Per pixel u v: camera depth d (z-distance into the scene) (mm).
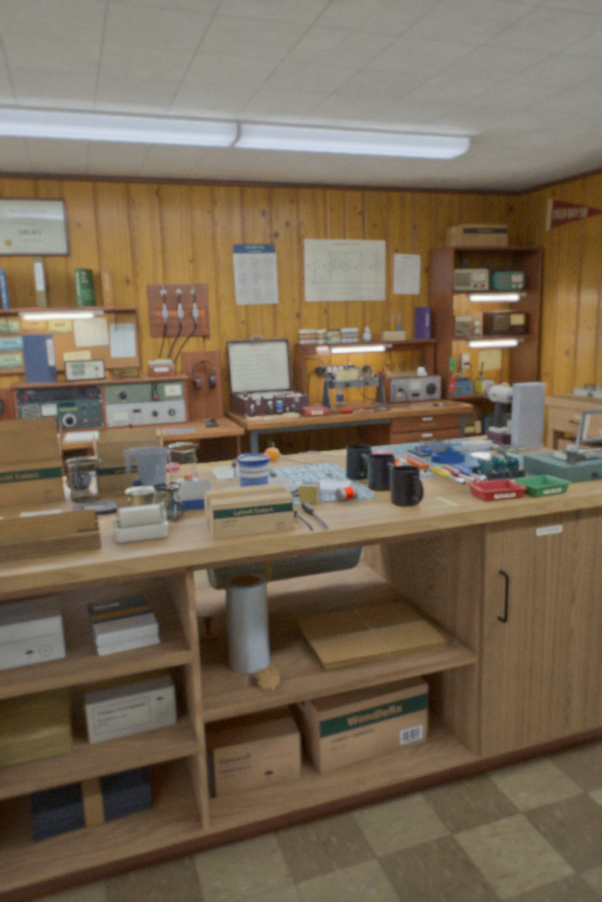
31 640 1603
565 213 4728
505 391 2596
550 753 2190
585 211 4549
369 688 2020
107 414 4182
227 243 4541
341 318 4903
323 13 2009
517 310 5047
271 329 4746
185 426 4234
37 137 3278
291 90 2693
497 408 2663
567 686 2053
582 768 2117
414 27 2126
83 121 2878
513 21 2102
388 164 4101
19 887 1675
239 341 4633
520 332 5083
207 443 4669
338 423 4331
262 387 4734
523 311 5057
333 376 4567
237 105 2866
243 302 4644
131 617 1731
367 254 4878
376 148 3384
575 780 2064
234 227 4537
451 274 4735
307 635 2034
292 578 2296
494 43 2273
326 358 4920
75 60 2319
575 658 2043
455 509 1803
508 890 1681
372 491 2007
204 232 4478
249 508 1624
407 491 1826
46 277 4216
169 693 1761
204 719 1693
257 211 4568
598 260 4484
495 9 2014
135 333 4437
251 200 4541
